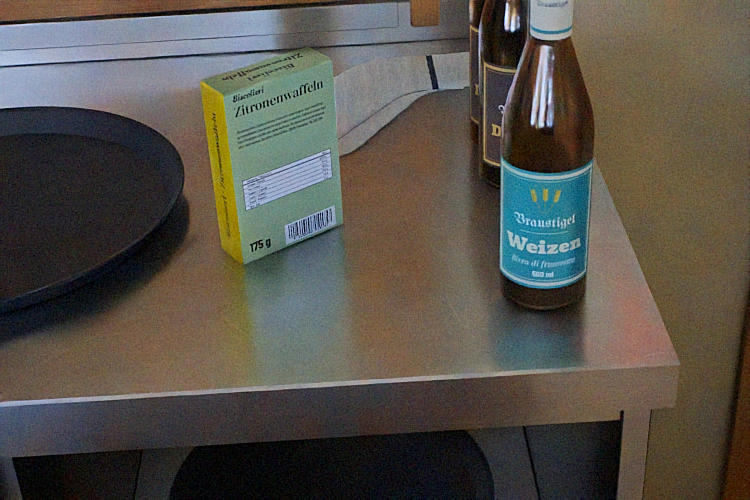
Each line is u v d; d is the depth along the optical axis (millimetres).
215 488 1359
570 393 864
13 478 958
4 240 1029
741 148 1470
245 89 915
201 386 856
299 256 993
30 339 914
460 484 1345
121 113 1237
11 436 866
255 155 946
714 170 1485
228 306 938
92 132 1186
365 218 1039
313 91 954
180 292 957
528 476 1413
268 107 934
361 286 952
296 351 885
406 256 986
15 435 866
